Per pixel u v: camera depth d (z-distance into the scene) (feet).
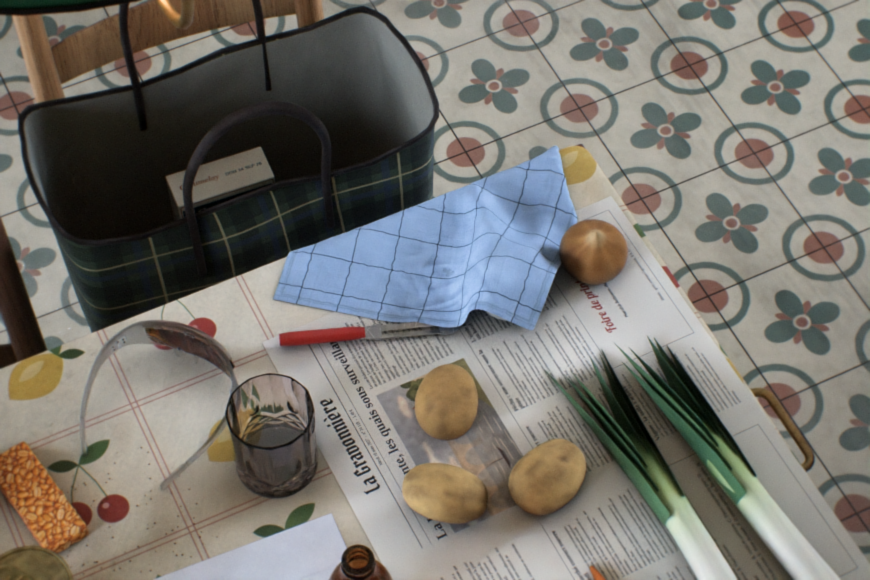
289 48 7.215
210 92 7.217
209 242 6.770
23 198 9.838
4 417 6.239
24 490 6.032
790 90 10.188
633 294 6.479
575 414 6.219
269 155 7.655
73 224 7.512
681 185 9.842
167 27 7.466
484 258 6.366
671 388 6.252
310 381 6.300
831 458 8.940
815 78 10.233
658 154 9.956
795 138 10.006
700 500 6.039
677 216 9.732
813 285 9.486
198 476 6.109
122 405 6.260
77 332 9.375
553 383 6.286
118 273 6.750
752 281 9.503
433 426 6.069
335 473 6.106
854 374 9.195
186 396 6.276
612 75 10.259
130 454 6.157
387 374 6.312
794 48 10.353
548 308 6.451
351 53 7.352
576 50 10.361
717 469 6.016
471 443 6.163
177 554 5.956
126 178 7.444
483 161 9.942
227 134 7.464
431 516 5.918
